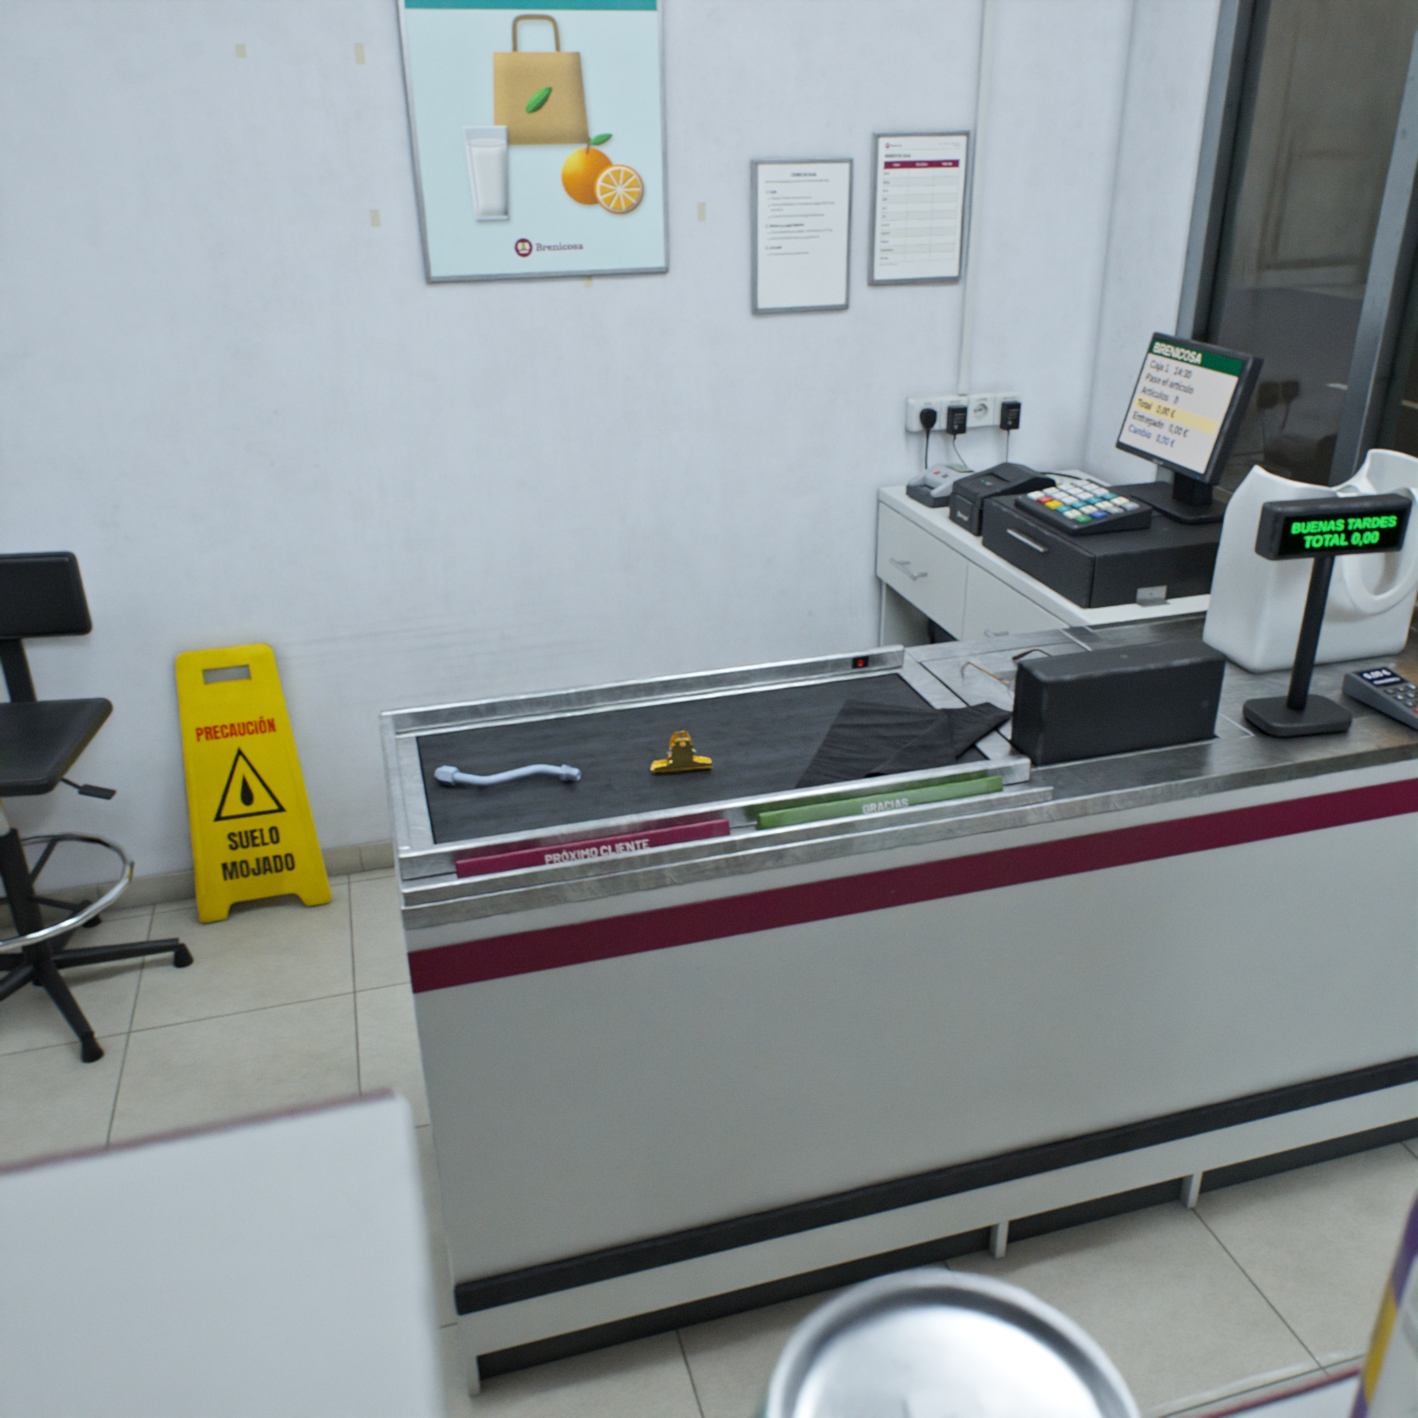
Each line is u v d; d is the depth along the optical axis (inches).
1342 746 71.84
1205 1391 72.71
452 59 98.29
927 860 65.65
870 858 64.55
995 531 103.23
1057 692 68.69
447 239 103.36
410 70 97.81
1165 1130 78.92
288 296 102.20
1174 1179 84.55
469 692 120.30
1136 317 117.12
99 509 104.64
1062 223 118.13
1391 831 74.60
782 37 104.81
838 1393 7.68
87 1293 9.43
